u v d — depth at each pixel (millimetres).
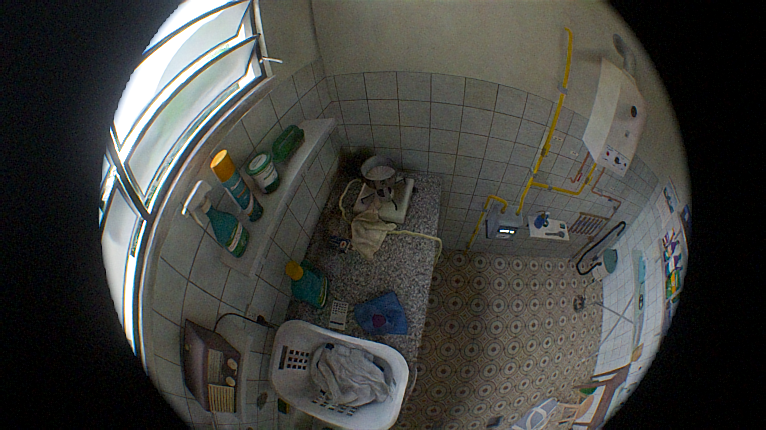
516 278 1716
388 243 1042
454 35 608
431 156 1172
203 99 317
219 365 226
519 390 1053
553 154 922
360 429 368
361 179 1232
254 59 438
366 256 985
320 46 718
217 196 423
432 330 1545
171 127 218
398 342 772
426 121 999
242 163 508
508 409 945
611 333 843
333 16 582
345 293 908
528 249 1734
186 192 302
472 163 1145
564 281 1595
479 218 1445
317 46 710
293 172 595
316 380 655
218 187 423
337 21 606
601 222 1177
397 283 926
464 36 600
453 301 1673
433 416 1056
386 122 1047
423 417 1059
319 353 737
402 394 458
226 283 457
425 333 1535
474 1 436
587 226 1210
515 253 1829
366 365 612
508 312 1545
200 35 136
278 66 535
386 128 1078
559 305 1465
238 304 499
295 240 866
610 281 1264
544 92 674
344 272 967
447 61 720
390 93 907
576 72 490
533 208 1303
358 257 1008
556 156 924
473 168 1171
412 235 1046
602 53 269
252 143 534
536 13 353
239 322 486
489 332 1470
